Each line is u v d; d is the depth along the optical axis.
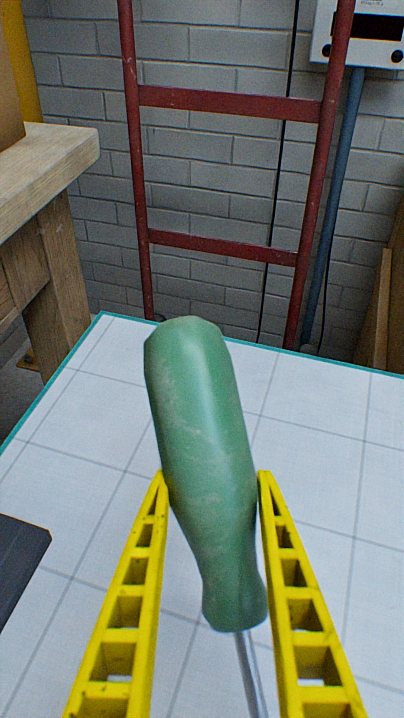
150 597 0.123
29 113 1.088
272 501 0.157
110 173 1.359
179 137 1.230
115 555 0.286
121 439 0.347
